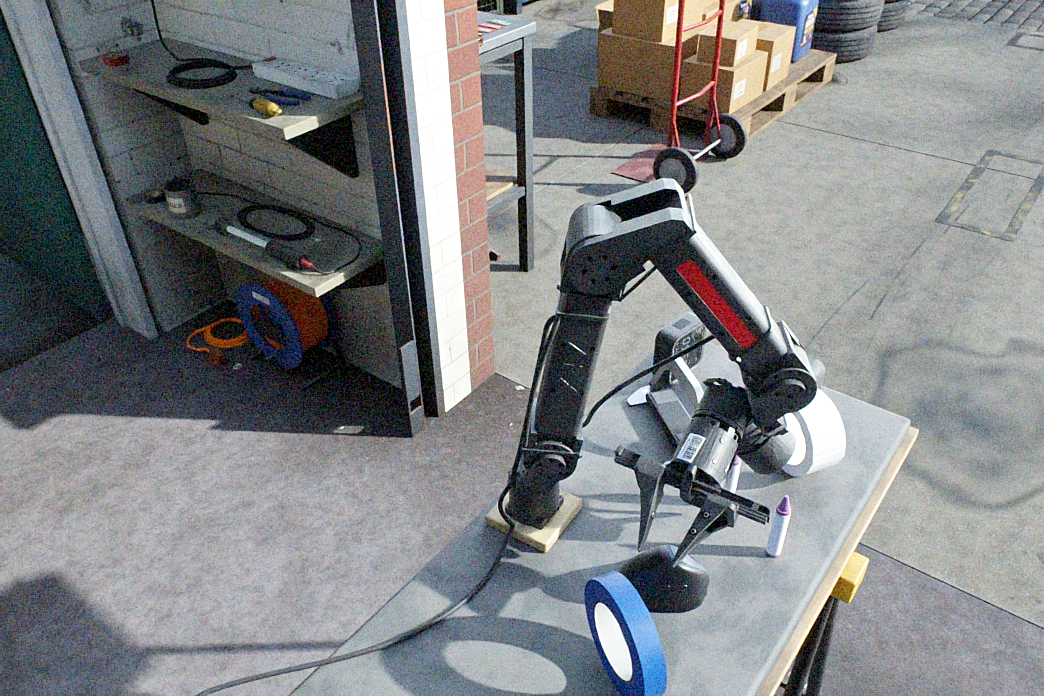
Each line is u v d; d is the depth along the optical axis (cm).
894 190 341.1
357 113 193.8
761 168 360.6
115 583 186.7
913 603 178.6
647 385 122.3
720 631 88.4
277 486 210.5
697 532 82.6
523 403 235.3
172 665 169.7
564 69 474.2
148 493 209.3
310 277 197.7
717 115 356.3
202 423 230.7
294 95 185.0
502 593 92.9
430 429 227.0
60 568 190.4
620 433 114.0
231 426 229.5
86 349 260.3
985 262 293.5
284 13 192.4
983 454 215.2
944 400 232.9
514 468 95.0
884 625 174.4
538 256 302.2
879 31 522.7
